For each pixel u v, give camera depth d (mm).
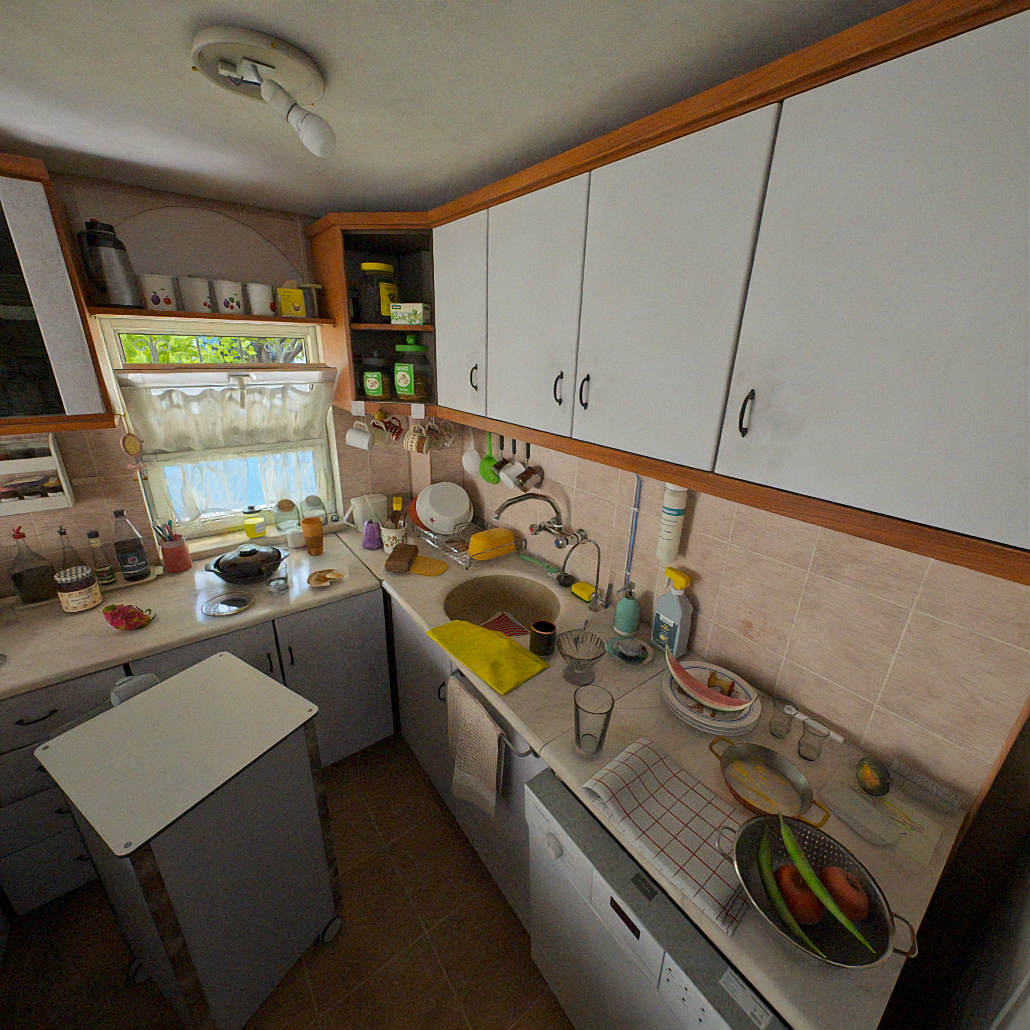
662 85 843
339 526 2218
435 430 1992
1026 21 501
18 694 1214
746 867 794
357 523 2196
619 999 945
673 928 782
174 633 1427
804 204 694
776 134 717
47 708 1277
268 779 1101
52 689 1271
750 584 1220
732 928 734
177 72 843
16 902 1370
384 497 2236
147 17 699
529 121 993
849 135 637
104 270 1393
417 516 2173
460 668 1330
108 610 1376
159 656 1407
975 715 899
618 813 899
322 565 1879
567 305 1117
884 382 657
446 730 1609
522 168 1260
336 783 1941
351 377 1759
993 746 886
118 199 1484
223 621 1493
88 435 1607
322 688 1782
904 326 628
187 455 1881
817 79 653
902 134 595
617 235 967
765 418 797
